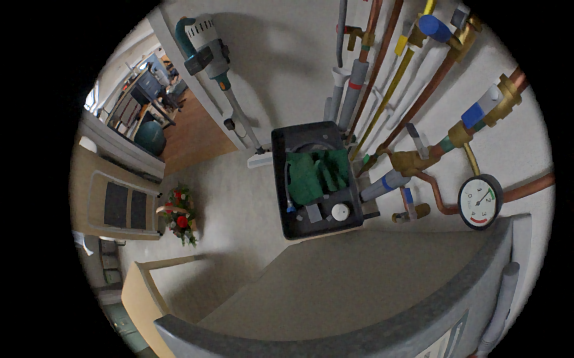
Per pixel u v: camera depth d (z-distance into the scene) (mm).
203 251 777
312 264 290
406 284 107
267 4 139
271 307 120
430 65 84
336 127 551
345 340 50
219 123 641
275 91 566
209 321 75
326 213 503
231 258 777
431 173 241
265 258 788
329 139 579
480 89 60
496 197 57
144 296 193
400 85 244
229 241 806
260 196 885
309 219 497
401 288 104
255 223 841
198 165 943
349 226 462
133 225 463
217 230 821
